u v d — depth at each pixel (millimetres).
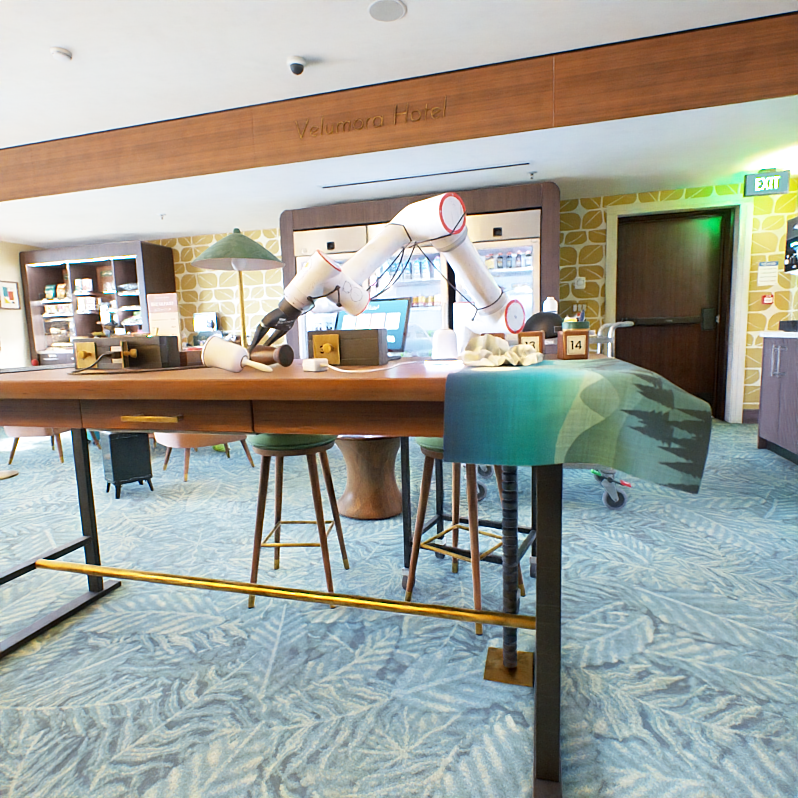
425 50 3155
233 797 1073
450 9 2763
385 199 4729
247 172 4005
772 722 1230
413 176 4268
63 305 6541
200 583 1517
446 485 3233
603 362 1066
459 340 1804
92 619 1785
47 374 1295
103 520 2784
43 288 6665
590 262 5164
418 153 3701
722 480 3161
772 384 3698
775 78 2923
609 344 2597
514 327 1687
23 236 6082
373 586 1959
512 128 3335
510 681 1396
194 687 1418
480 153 3740
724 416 5141
